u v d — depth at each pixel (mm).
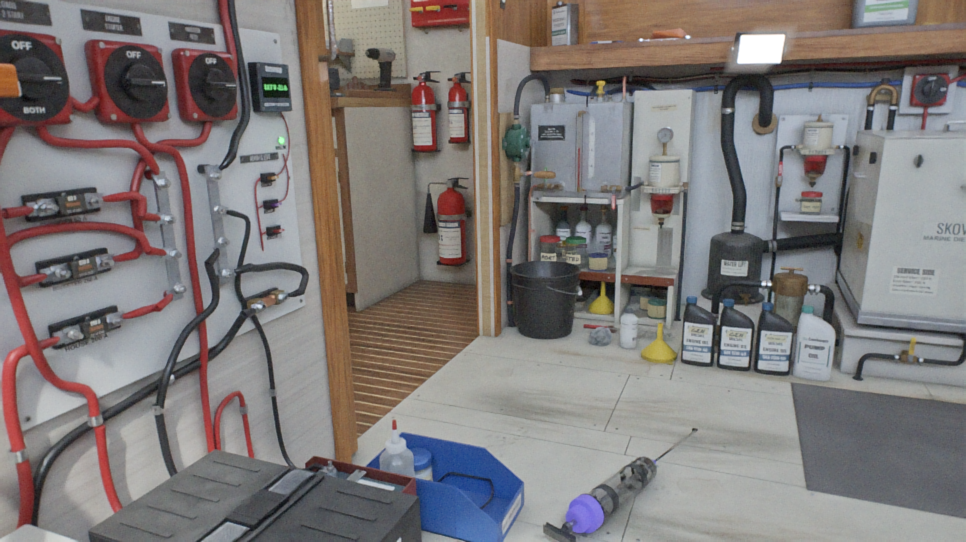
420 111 2894
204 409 1086
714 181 2609
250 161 1139
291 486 938
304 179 1303
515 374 2068
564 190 2492
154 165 915
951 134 1862
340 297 1482
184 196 999
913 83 2228
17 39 737
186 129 1006
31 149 791
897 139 1802
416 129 2924
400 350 2296
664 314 2515
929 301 1870
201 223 1049
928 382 1942
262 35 1144
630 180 2593
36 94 753
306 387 1364
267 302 1175
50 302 828
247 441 1183
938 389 1901
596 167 2422
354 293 2800
